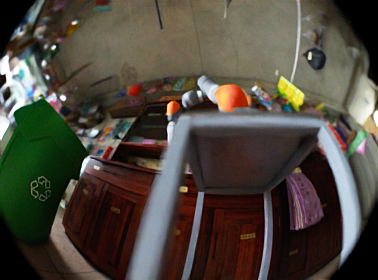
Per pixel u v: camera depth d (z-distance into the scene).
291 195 0.465
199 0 0.978
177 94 2.237
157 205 0.121
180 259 0.336
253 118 0.191
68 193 1.063
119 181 0.675
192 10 1.127
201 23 1.328
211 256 0.330
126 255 0.337
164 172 0.152
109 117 2.385
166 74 2.213
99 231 0.420
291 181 0.509
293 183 0.486
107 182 0.674
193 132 0.222
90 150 1.680
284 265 0.188
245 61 1.681
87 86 2.622
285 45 1.129
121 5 0.995
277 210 0.403
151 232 0.097
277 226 0.343
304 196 0.350
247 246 0.327
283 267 0.180
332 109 1.223
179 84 1.756
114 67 2.152
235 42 1.465
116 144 1.675
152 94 2.324
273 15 0.794
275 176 0.361
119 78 2.385
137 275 0.056
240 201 0.500
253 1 0.737
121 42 1.678
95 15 1.022
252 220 0.418
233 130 0.199
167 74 2.211
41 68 1.192
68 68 2.053
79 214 0.480
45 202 0.214
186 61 1.941
